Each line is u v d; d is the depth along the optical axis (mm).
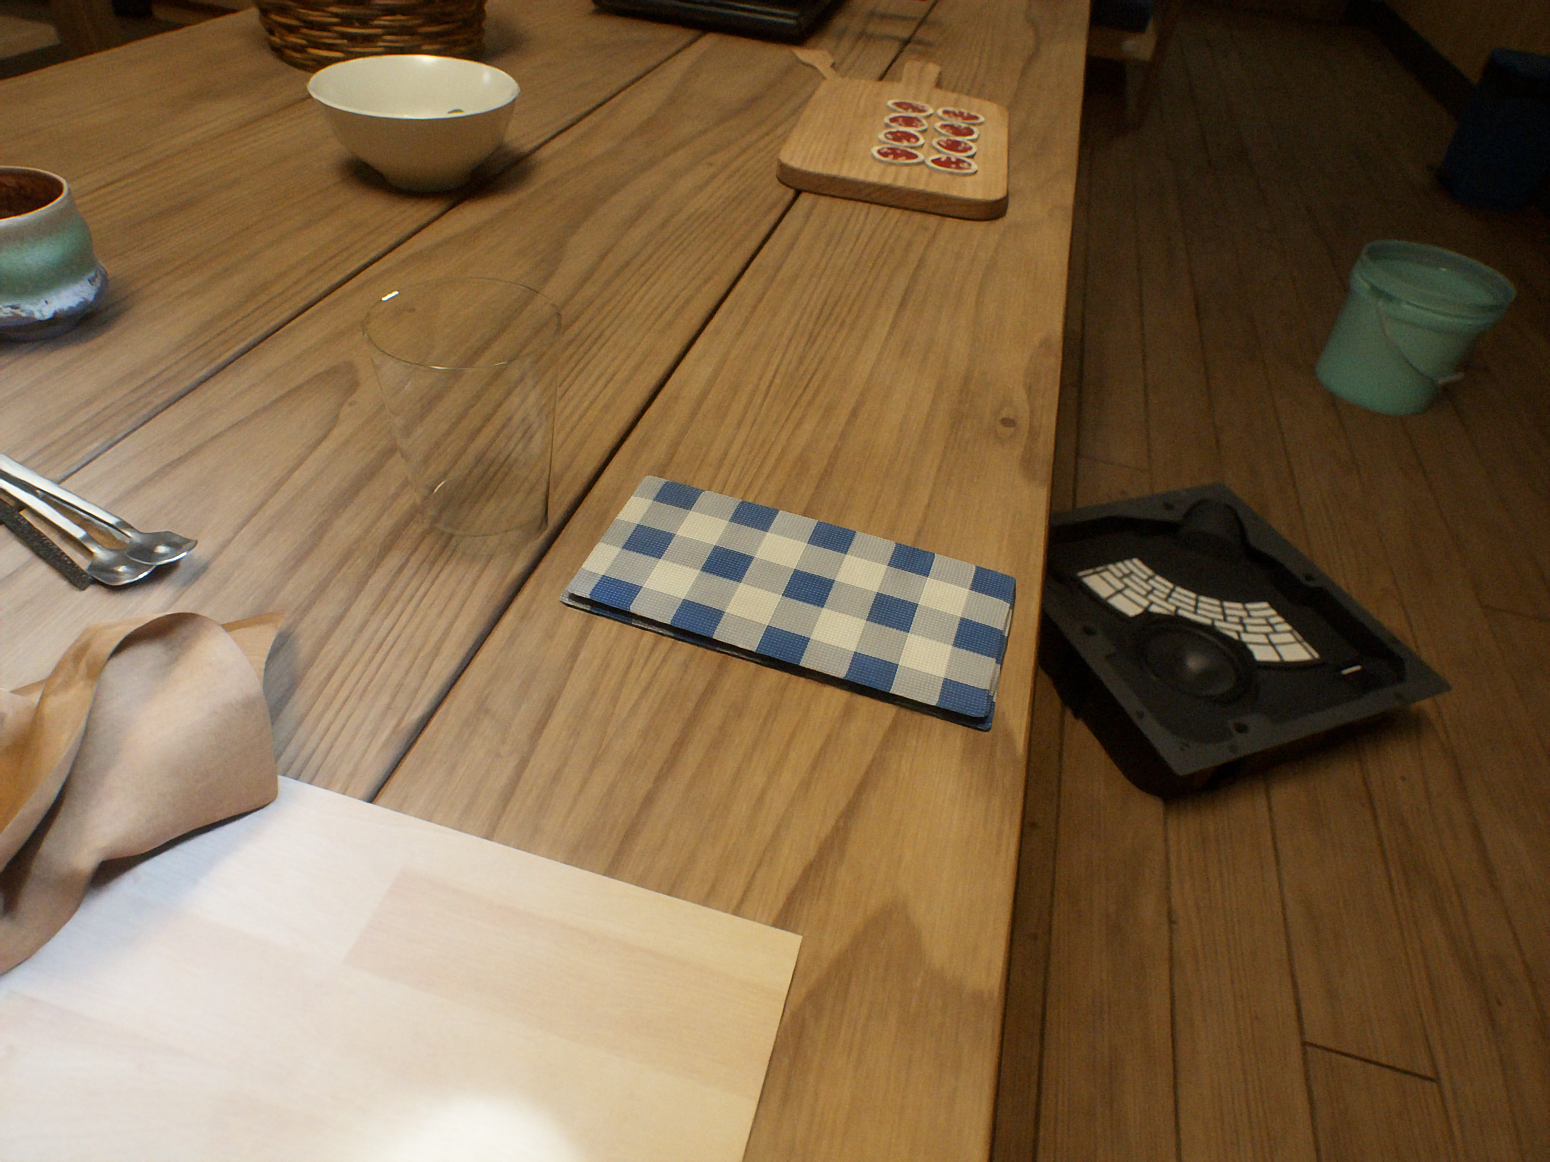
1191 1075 1017
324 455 447
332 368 502
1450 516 1860
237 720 280
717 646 378
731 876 307
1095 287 2488
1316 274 2709
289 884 288
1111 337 2284
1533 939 1177
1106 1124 972
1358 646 1409
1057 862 1198
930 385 547
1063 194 802
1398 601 1649
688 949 286
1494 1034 1082
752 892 304
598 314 571
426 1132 243
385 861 297
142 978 264
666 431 488
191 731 269
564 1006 270
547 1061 258
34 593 367
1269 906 1179
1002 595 409
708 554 409
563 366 525
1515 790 1355
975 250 696
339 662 357
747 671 373
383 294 566
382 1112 245
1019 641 399
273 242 601
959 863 318
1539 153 3151
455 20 858
